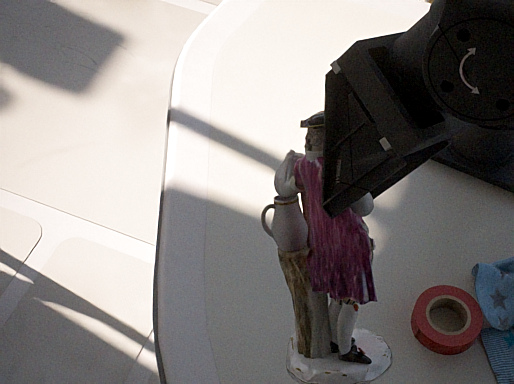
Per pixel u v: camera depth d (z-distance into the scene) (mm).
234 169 862
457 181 859
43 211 1698
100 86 1902
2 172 1753
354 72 489
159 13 2048
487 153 838
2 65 1935
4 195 1720
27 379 1484
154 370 1498
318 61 956
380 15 1004
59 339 1530
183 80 936
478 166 849
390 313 768
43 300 1577
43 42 1982
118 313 1564
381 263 799
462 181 859
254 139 887
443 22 388
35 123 1833
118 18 2035
